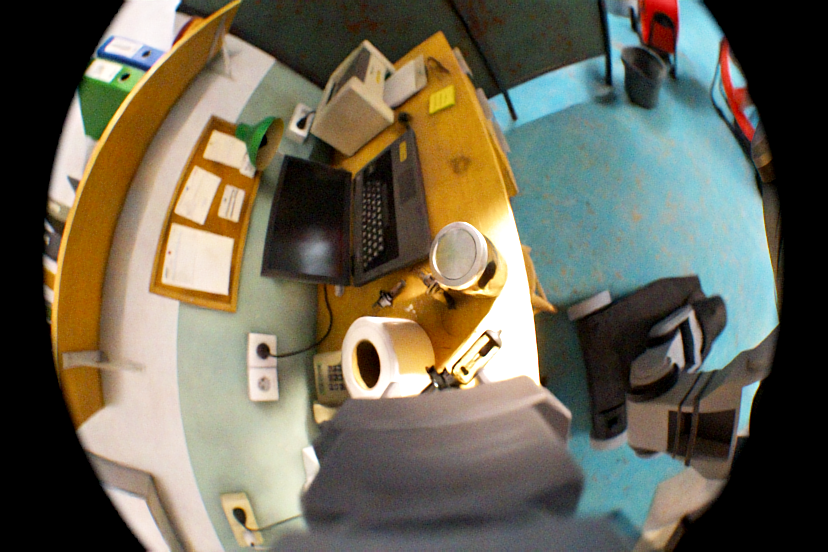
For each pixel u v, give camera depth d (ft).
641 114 1.941
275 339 1.669
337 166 2.669
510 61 2.638
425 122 1.748
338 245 1.788
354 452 0.188
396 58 2.684
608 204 2.457
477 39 2.320
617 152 2.356
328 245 1.731
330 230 1.784
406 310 1.470
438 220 1.450
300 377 1.888
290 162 1.719
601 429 1.506
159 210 0.954
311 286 2.286
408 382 1.046
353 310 1.830
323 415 1.422
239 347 1.465
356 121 1.958
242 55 1.659
